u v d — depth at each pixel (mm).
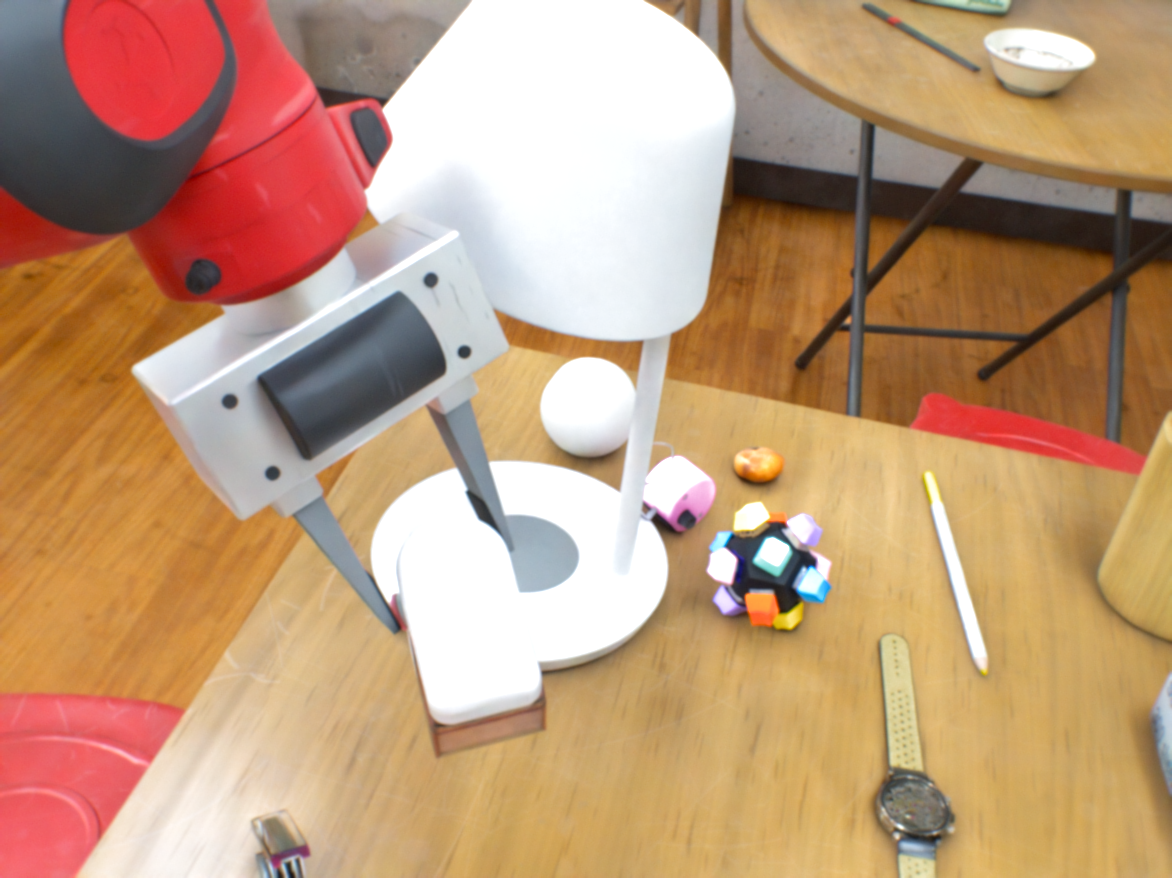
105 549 1902
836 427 1013
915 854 697
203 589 1855
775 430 1002
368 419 524
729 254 2798
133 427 2132
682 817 707
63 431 2108
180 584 1859
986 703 796
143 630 1784
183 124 398
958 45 1730
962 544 914
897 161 2935
